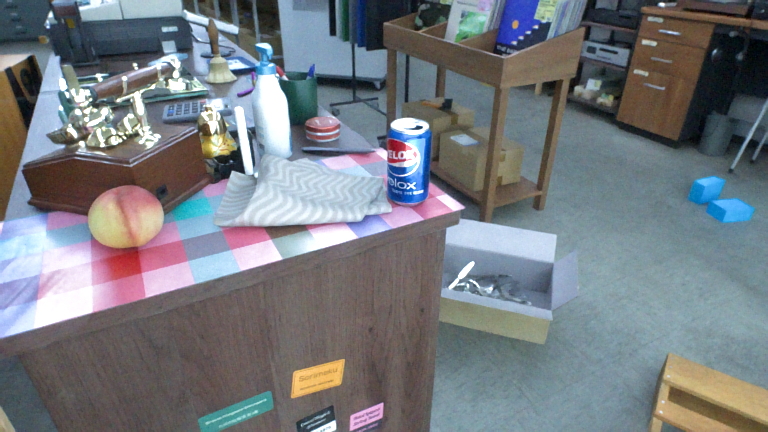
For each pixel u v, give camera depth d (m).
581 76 4.460
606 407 1.485
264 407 0.723
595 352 1.683
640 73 3.378
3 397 1.497
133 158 0.629
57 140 0.686
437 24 2.651
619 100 3.632
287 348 0.693
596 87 3.949
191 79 1.304
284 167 0.751
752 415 1.337
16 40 6.369
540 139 3.471
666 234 2.363
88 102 0.573
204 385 0.650
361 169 0.836
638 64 3.377
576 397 1.516
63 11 1.368
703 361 1.652
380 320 0.763
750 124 3.143
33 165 0.677
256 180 0.773
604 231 2.382
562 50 2.104
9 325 0.495
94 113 0.575
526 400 1.504
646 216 2.516
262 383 0.700
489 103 4.221
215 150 0.871
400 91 4.525
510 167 2.516
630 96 3.488
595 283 2.021
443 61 2.337
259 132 0.851
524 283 1.961
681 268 2.119
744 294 1.968
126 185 0.640
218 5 6.346
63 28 1.399
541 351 1.684
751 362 1.650
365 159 0.874
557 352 1.681
